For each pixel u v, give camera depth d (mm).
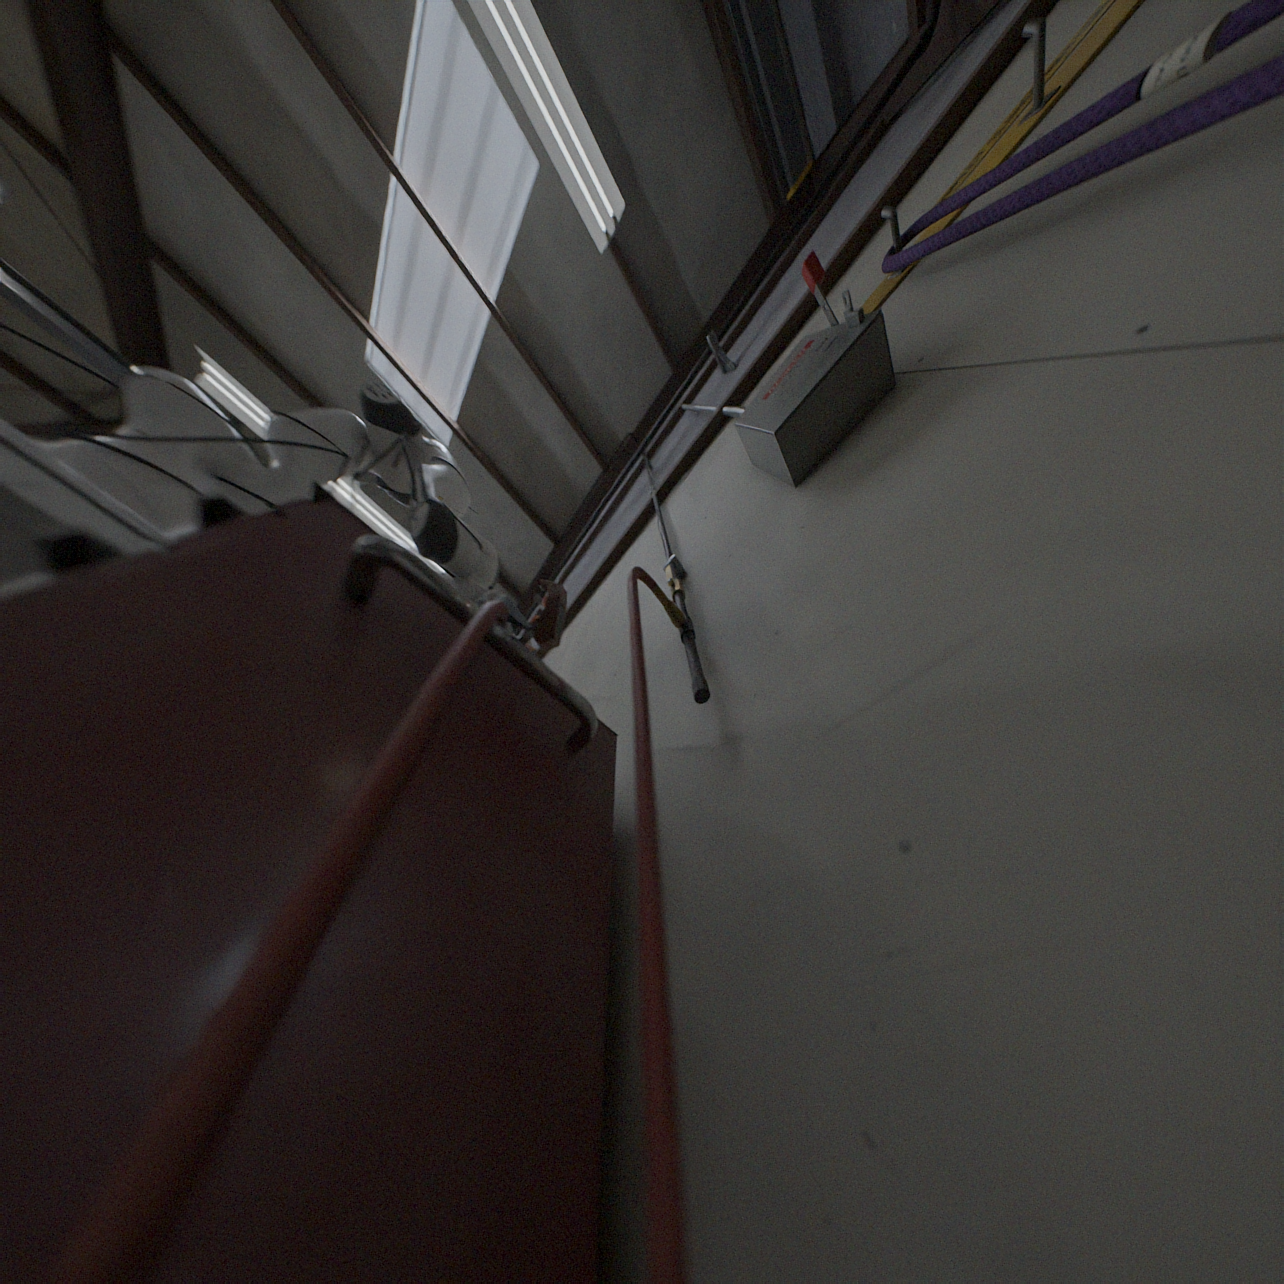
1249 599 168
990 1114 160
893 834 247
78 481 295
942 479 359
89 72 2045
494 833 301
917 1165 169
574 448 3624
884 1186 174
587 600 1666
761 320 1687
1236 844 142
